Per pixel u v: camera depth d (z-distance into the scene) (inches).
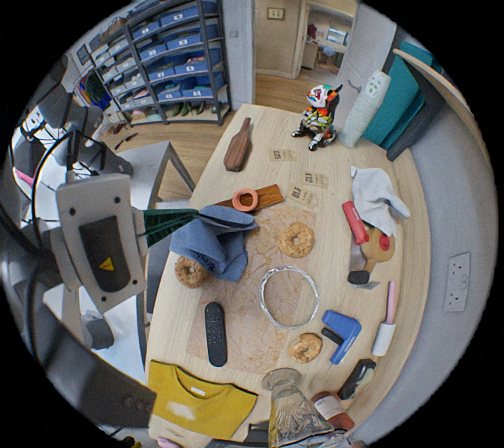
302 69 99.41
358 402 6.64
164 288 13.52
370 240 12.46
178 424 6.43
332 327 11.16
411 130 10.78
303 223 15.07
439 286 6.45
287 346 11.70
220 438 5.73
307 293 13.19
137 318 15.88
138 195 21.08
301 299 13.05
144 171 22.45
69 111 5.51
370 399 5.48
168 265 14.19
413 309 8.72
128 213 4.64
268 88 80.29
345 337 10.66
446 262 6.31
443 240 7.41
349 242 14.45
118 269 4.11
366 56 12.42
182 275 13.01
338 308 12.54
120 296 4.80
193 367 10.98
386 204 13.02
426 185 10.88
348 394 7.53
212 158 17.76
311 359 10.29
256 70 87.14
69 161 2.36
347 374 9.76
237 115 20.33
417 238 11.47
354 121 14.46
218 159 17.67
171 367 10.35
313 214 15.33
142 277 5.82
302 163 17.32
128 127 74.87
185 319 12.64
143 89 52.74
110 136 74.74
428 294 7.80
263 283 13.16
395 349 8.14
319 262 14.00
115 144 70.37
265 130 19.10
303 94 78.53
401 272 12.97
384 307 11.97
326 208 15.59
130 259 5.11
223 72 49.31
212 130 66.41
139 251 5.88
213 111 62.48
